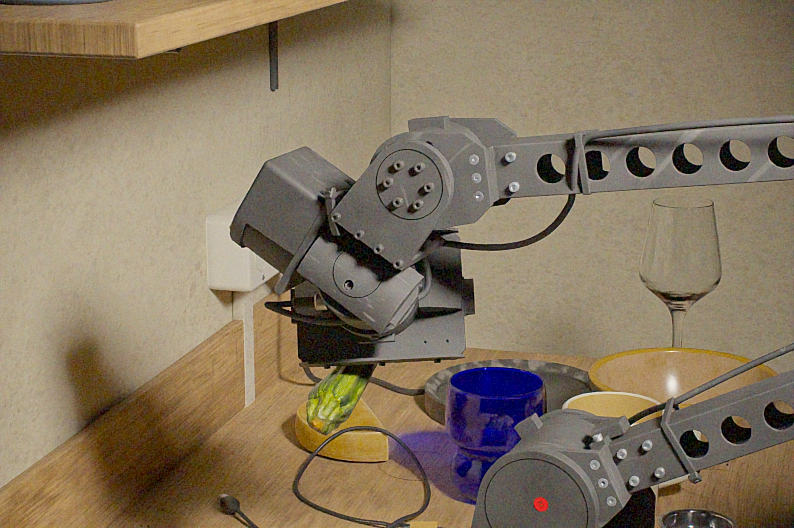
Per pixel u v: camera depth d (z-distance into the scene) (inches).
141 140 54.30
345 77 75.21
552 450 38.61
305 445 59.23
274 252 40.61
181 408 57.92
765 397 37.21
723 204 79.40
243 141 63.30
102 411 52.83
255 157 64.68
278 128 67.01
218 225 60.04
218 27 37.26
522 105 80.97
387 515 53.72
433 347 43.56
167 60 55.89
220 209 61.21
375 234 39.00
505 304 83.64
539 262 82.62
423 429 61.71
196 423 59.36
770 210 78.85
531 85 80.61
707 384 39.13
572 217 81.61
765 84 77.53
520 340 83.87
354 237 39.09
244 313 63.23
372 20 78.71
